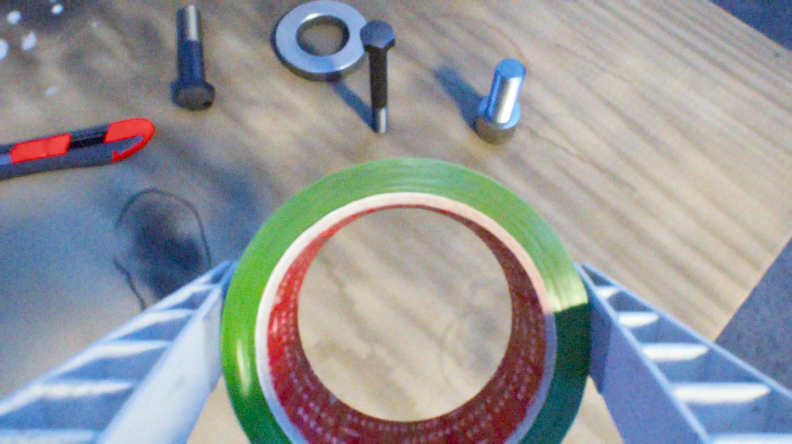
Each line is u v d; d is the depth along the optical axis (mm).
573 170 430
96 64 462
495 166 430
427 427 181
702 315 387
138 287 387
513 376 168
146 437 105
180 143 433
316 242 158
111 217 408
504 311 385
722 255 405
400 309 385
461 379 367
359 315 382
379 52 354
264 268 143
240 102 449
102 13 483
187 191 417
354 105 450
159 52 467
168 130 437
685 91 462
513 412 153
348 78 461
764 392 107
